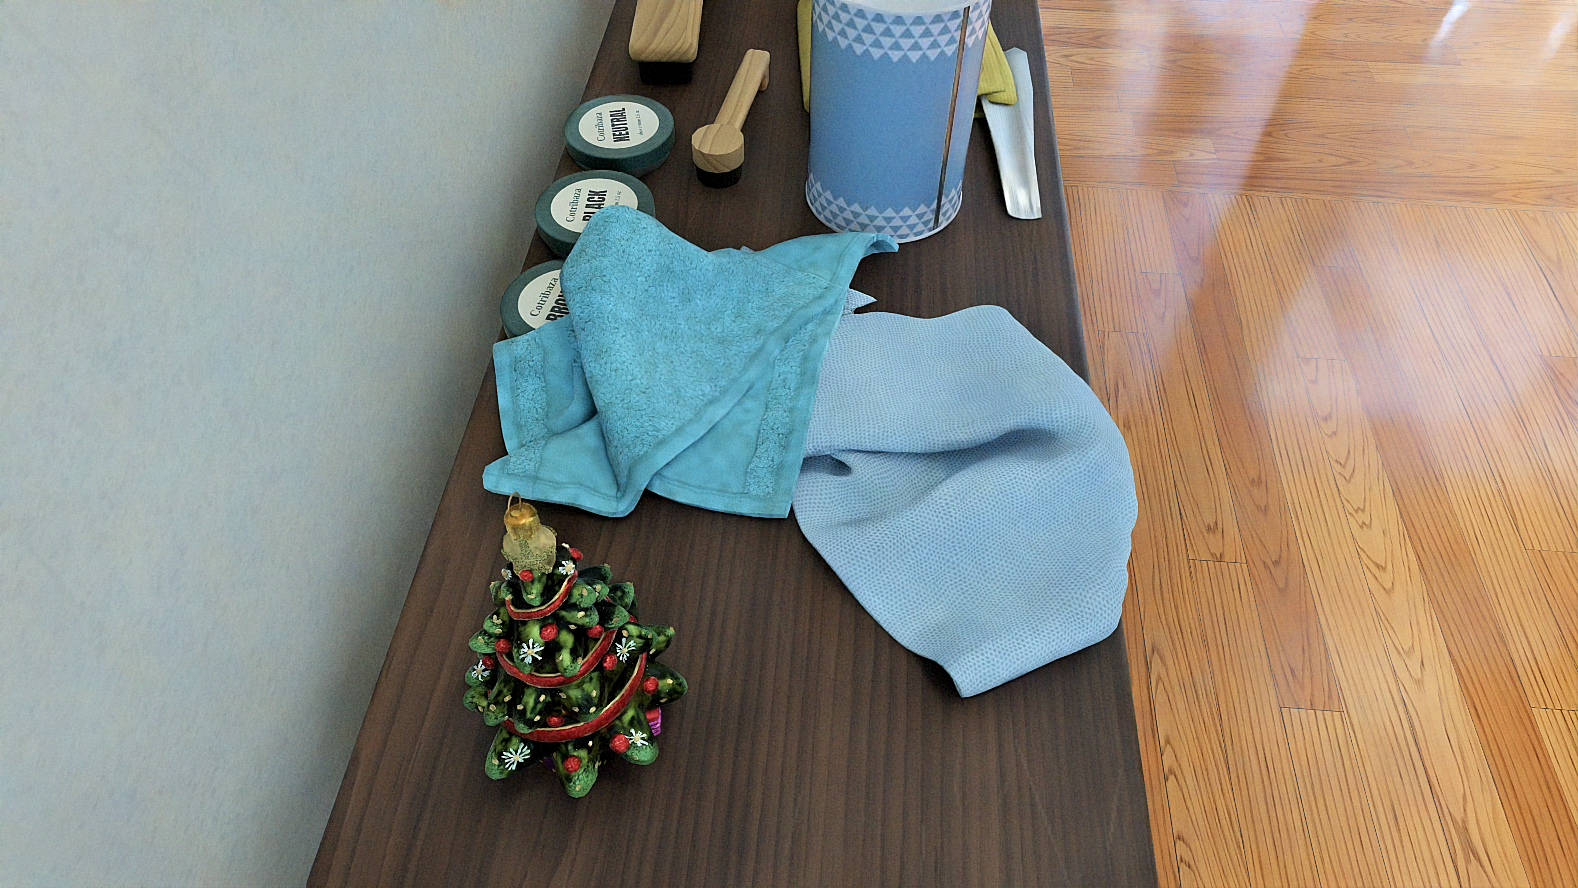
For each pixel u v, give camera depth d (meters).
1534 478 1.135
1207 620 1.024
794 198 0.695
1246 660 0.997
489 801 0.443
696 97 0.767
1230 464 1.145
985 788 0.448
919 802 0.444
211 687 0.402
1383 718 0.962
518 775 0.450
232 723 0.418
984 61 0.758
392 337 0.544
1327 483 1.129
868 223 0.657
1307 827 0.900
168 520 0.370
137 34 0.338
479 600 0.503
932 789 0.447
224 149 0.388
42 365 0.307
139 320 0.348
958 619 0.489
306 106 0.444
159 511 0.364
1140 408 1.194
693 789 0.447
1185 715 0.962
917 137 0.609
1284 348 1.255
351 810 0.440
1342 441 1.166
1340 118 1.550
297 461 0.456
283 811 0.463
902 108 0.593
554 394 0.571
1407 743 0.947
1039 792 0.447
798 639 0.491
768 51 0.806
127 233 0.339
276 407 0.436
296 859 0.478
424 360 0.588
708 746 0.458
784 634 0.493
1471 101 1.580
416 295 0.571
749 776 0.450
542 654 0.376
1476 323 1.285
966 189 0.702
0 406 0.292
